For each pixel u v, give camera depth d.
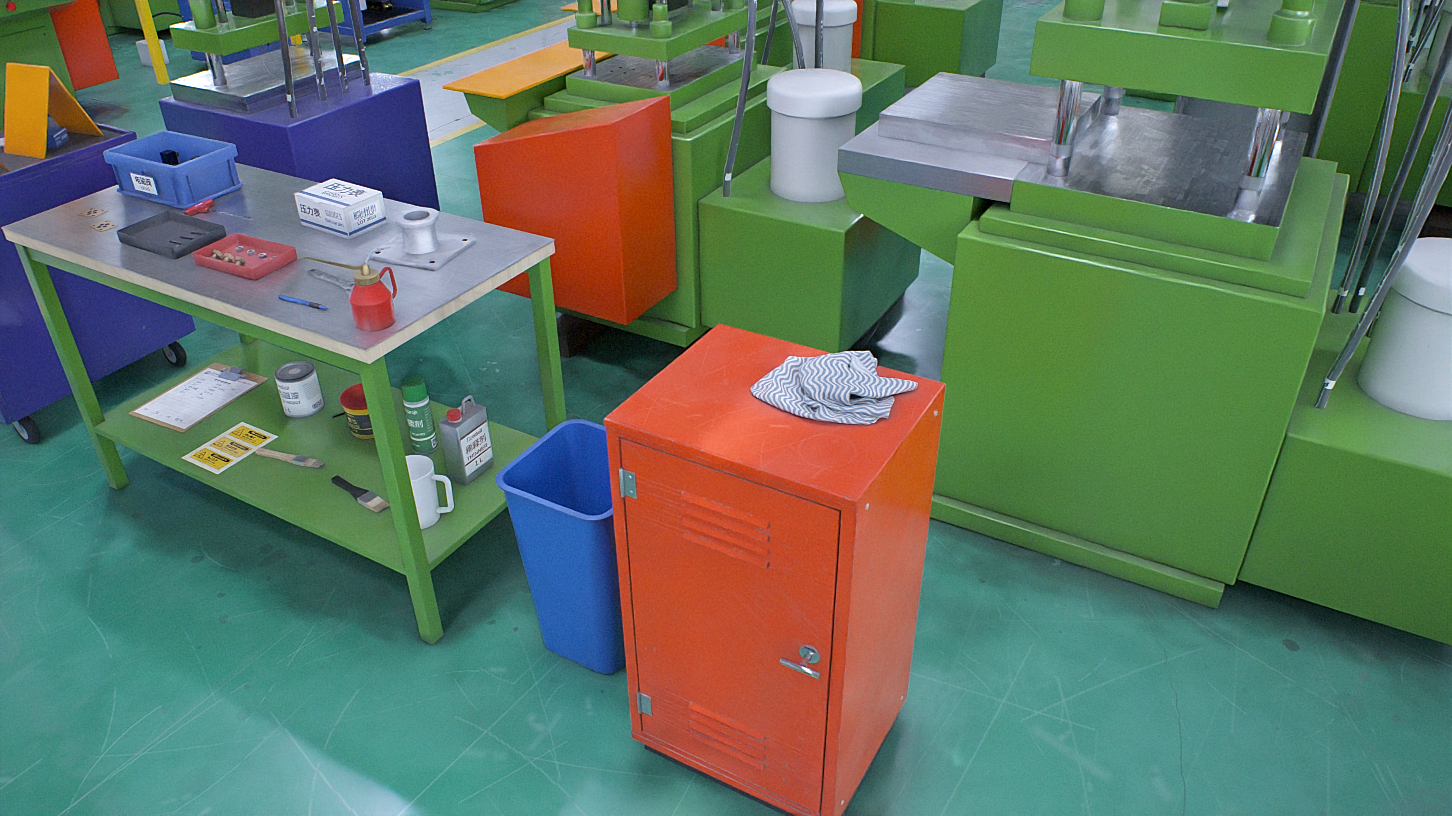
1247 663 2.433
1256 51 2.084
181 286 2.307
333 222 2.511
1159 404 2.435
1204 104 3.499
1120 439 2.529
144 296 2.441
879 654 1.957
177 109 3.568
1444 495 2.230
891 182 2.621
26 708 2.354
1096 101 2.783
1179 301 2.296
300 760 2.233
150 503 2.993
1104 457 2.574
